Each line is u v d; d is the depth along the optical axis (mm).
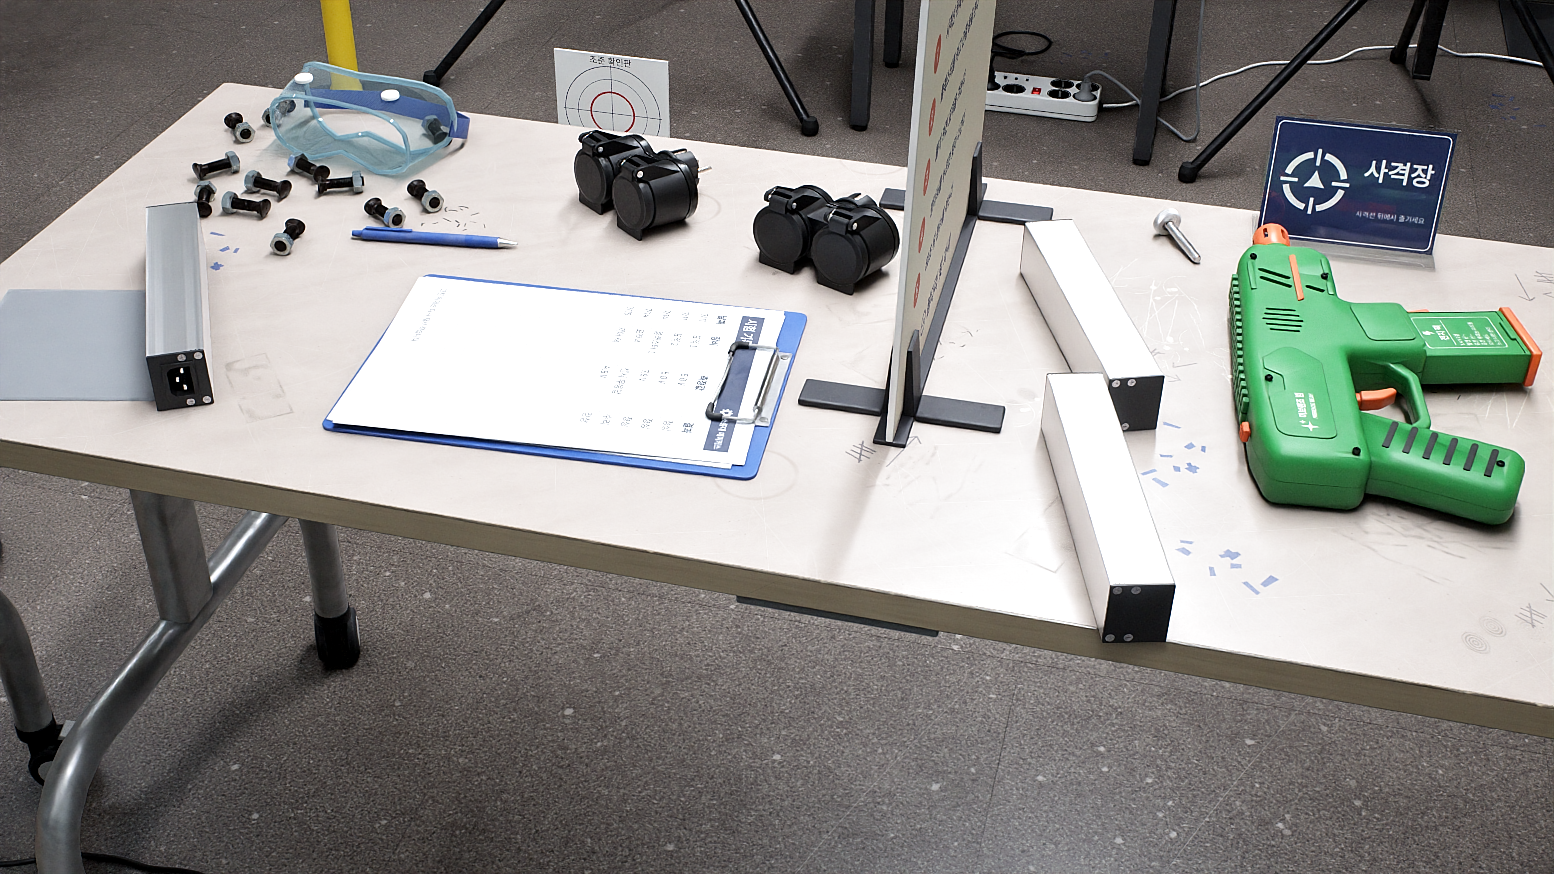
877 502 1241
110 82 3516
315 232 1544
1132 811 1987
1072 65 3638
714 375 1360
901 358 1262
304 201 1589
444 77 3554
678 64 3619
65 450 1280
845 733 2081
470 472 1264
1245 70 3628
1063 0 3922
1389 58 3686
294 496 1247
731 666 2171
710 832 1955
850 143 3336
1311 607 1156
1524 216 3134
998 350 1403
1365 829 1970
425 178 1628
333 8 3235
